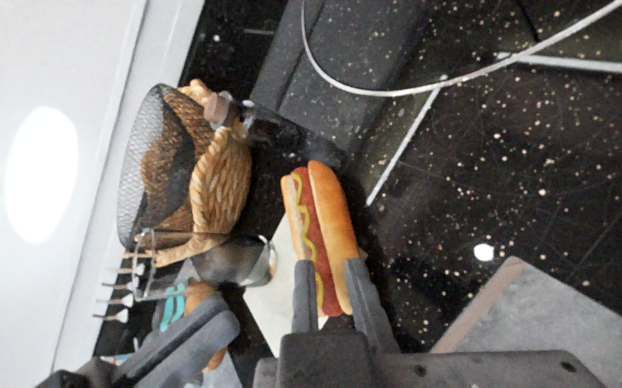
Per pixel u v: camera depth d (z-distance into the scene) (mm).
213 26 481
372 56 270
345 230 226
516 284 828
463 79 202
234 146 346
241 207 390
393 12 259
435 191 205
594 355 693
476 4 204
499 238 171
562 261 149
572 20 162
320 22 340
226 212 357
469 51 203
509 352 102
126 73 449
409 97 233
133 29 425
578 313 725
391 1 263
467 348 894
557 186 155
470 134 193
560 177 155
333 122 295
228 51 516
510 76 181
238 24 502
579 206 148
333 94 302
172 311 480
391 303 217
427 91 222
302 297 148
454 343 698
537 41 179
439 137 209
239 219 410
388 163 238
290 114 356
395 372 97
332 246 218
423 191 211
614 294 134
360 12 291
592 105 150
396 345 118
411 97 231
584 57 155
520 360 99
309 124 324
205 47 490
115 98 457
